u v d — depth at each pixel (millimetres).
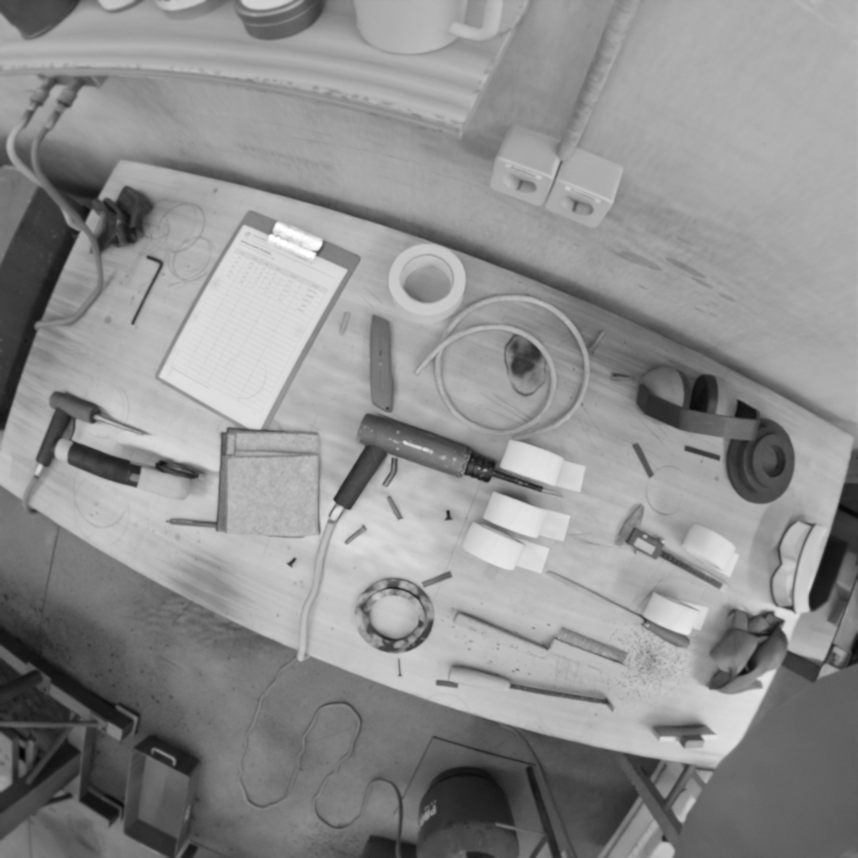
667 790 1366
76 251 871
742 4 248
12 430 853
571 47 380
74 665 1656
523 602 840
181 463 850
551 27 363
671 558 836
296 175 864
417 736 1652
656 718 828
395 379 858
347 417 855
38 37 321
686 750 823
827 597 1308
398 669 834
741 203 489
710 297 735
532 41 390
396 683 832
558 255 830
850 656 912
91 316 864
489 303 864
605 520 847
